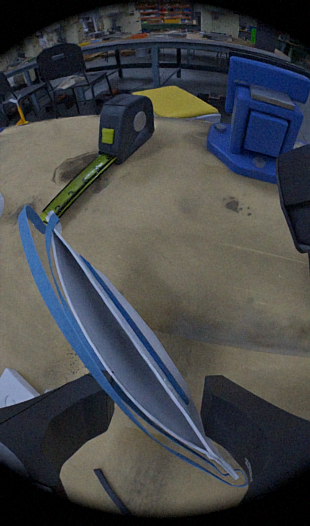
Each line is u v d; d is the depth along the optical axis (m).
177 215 0.246
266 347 0.175
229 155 0.274
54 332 0.189
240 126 0.235
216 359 0.174
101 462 0.130
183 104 1.212
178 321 0.192
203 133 0.330
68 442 0.060
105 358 0.112
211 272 0.213
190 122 0.350
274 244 0.224
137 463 0.130
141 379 0.148
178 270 0.215
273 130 0.219
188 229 0.237
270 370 0.165
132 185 0.273
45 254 0.230
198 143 0.315
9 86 1.253
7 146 0.372
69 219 0.252
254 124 0.222
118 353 0.156
